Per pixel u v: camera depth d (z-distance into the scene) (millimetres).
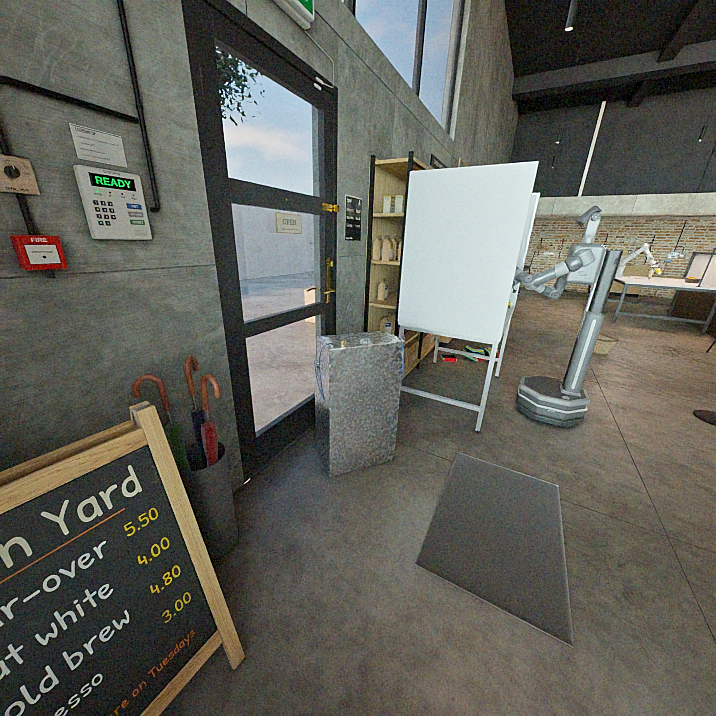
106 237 956
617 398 2936
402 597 1245
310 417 2304
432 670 1036
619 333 5148
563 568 1368
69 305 935
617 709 962
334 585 1280
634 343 4636
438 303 2166
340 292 2299
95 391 1041
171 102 1066
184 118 1113
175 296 1215
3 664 614
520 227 1791
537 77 6931
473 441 2234
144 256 1089
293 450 2081
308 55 1564
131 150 993
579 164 8812
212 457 1222
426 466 1972
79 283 946
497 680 1017
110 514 761
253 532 1497
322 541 1464
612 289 9065
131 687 787
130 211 998
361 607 1207
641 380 3351
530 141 9185
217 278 1365
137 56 958
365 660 1055
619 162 8406
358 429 1817
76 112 864
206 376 1082
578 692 996
